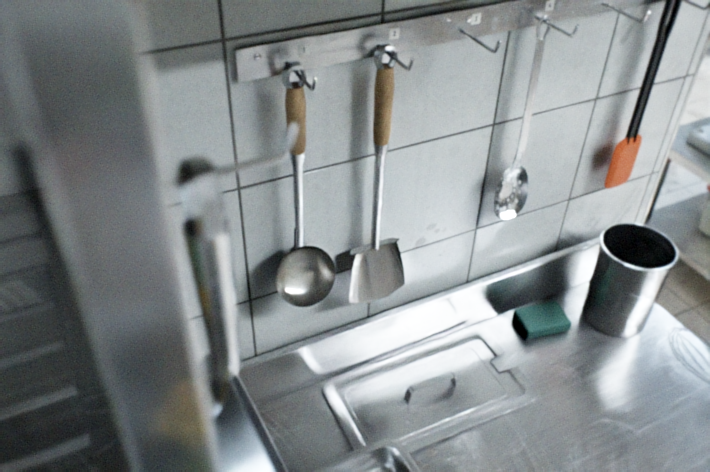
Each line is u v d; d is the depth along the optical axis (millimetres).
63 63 151
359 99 887
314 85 740
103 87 158
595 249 1301
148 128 169
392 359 1182
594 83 1078
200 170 329
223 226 349
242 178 876
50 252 657
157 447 239
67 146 162
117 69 157
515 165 1061
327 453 1041
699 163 2422
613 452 1055
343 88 866
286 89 796
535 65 955
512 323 1263
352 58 839
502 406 1111
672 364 1196
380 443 1010
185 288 205
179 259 197
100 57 154
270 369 1067
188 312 210
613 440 1072
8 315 596
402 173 1000
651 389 1152
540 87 1028
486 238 1181
